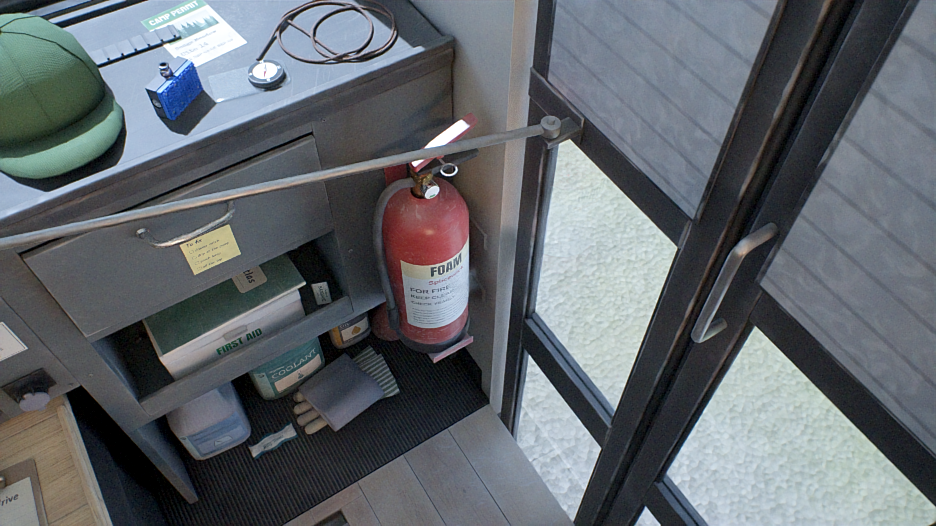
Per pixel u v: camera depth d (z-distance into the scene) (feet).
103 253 3.414
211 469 5.766
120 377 4.220
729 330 2.918
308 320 4.767
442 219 3.905
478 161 4.146
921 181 1.889
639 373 3.743
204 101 3.484
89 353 3.878
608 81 2.851
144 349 4.815
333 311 4.850
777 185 2.352
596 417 4.485
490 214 4.336
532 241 4.170
